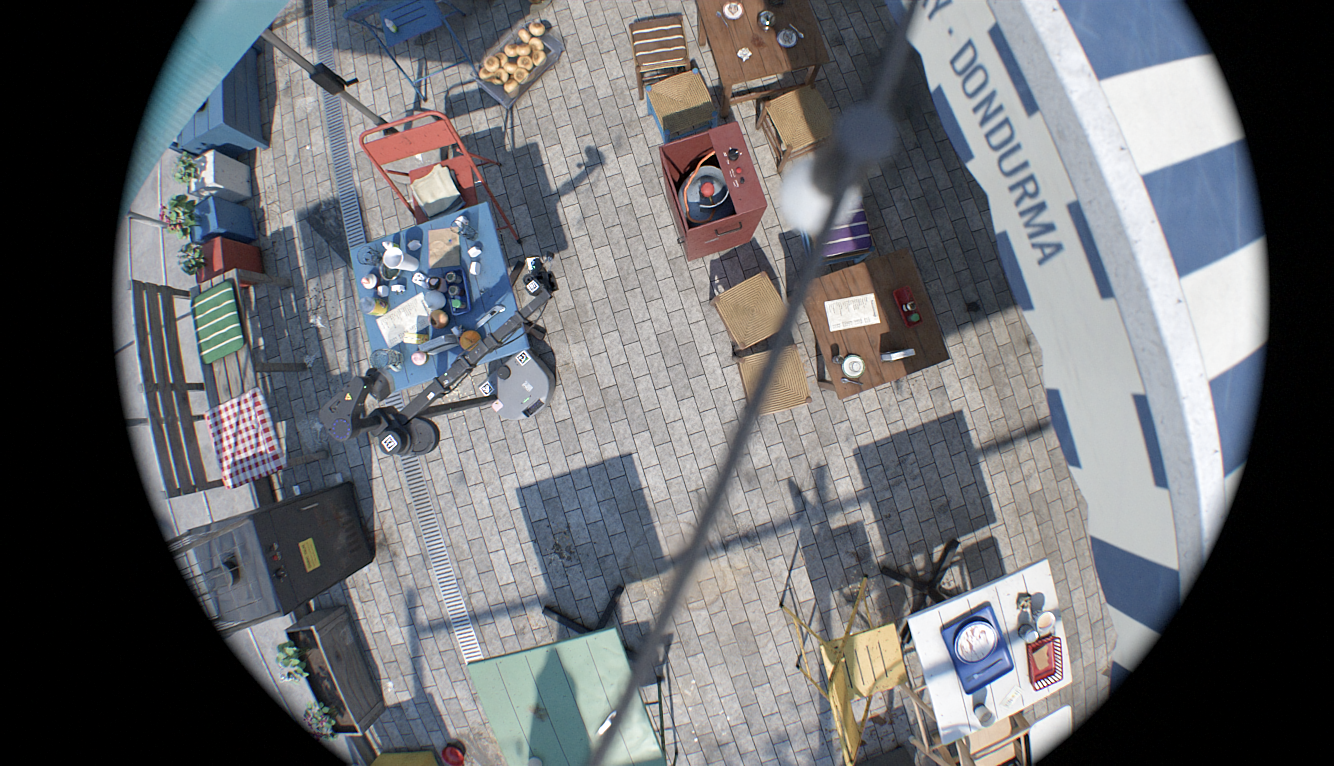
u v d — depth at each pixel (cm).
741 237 270.2
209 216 264.4
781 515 276.0
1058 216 71.5
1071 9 62.9
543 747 194.0
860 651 225.0
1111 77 61.7
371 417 159.7
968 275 290.8
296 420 282.7
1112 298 65.4
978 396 282.8
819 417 282.0
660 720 241.3
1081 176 64.7
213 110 261.2
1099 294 67.7
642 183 298.0
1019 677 195.9
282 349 287.6
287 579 205.9
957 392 283.1
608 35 309.2
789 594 270.9
